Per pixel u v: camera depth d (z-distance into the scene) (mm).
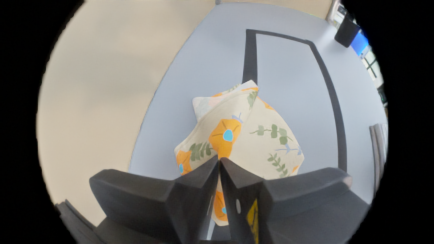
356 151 101
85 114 88
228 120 108
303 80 170
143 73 177
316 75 168
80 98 78
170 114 193
